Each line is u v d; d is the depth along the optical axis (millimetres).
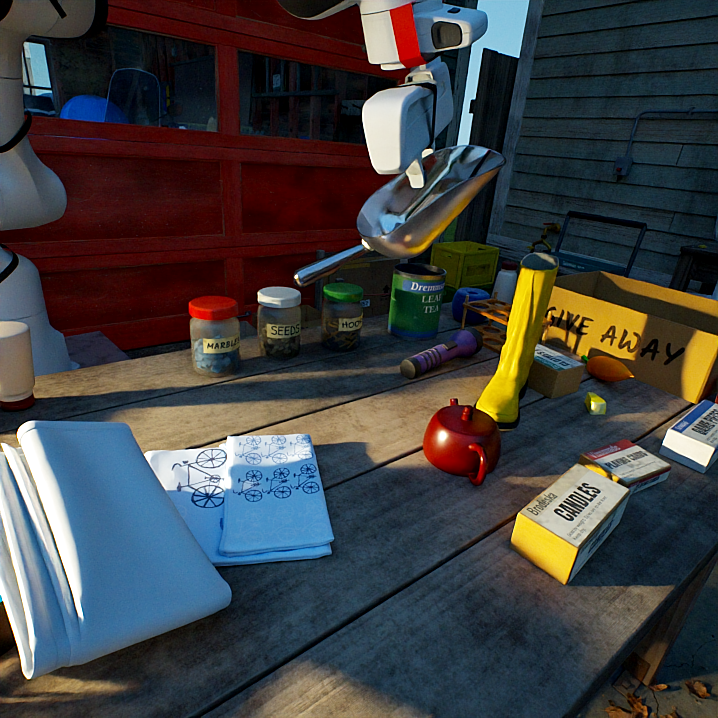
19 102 709
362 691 340
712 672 1212
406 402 734
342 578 428
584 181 3048
